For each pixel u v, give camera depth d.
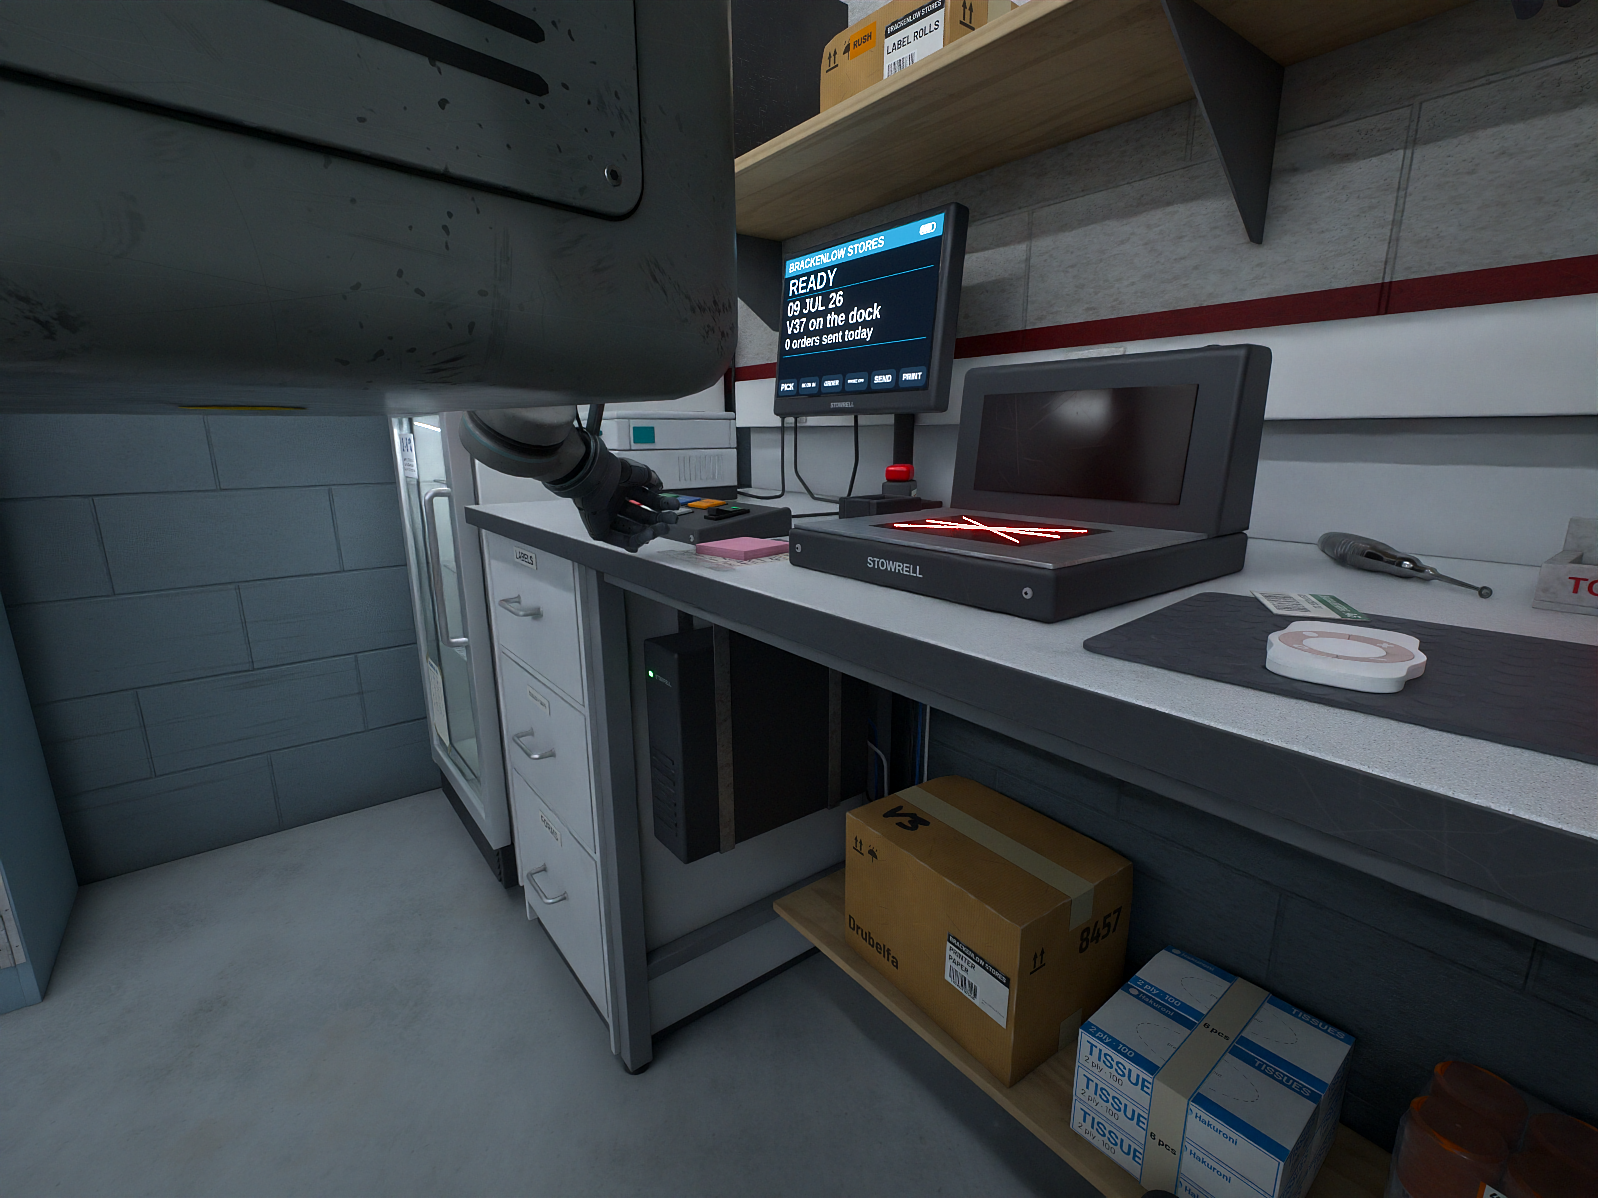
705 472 1.334
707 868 1.260
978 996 0.950
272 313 0.105
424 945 1.504
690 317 0.158
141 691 1.714
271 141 0.101
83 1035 1.284
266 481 1.786
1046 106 0.901
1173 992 0.898
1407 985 0.844
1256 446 0.644
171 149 0.094
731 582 0.648
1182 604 0.540
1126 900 1.015
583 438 0.646
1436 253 0.734
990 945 0.921
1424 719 0.325
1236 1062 0.799
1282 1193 0.711
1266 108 0.799
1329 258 0.803
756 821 1.116
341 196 0.108
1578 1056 0.736
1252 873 0.963
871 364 1.086
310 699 1.926
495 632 1.480
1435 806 0.269
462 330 0.125
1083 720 0.380
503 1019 1.313
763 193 1.223
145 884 1.715
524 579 1.219
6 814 1.352
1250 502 0.657
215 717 1.809
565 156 0.131
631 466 0.712
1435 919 0.814
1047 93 0.866
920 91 0.859
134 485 1.642
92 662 1.652
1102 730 0.372
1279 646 0.404
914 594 0.595
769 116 1.214
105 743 1.691
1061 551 0.542
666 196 0.149
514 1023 1.304
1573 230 0.659
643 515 0.768
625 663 1.049
